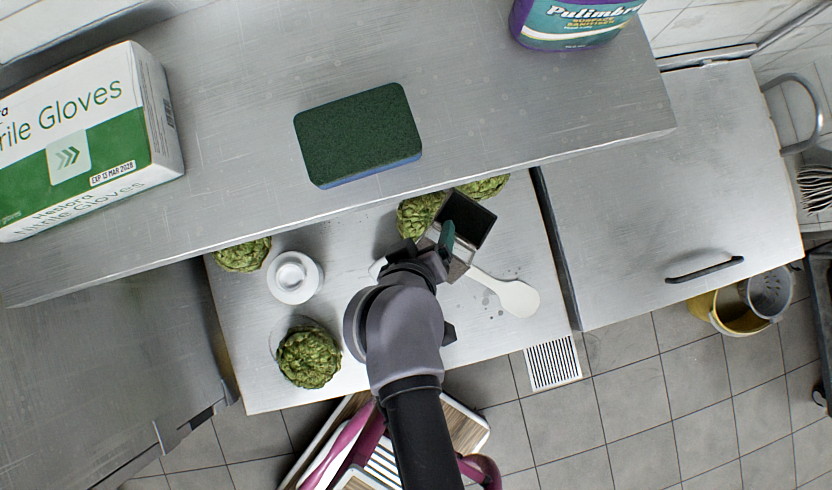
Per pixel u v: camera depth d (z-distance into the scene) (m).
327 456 1.647
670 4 0.730
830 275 1.727
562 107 0.446
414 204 0.970
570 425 1.919
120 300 0.727
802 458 1.907
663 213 1.047
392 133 0.414
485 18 0.449
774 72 1.411
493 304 1.059
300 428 1.922
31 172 0.380
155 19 0.443
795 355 1.924
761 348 1.926
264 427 1.922
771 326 1.928
